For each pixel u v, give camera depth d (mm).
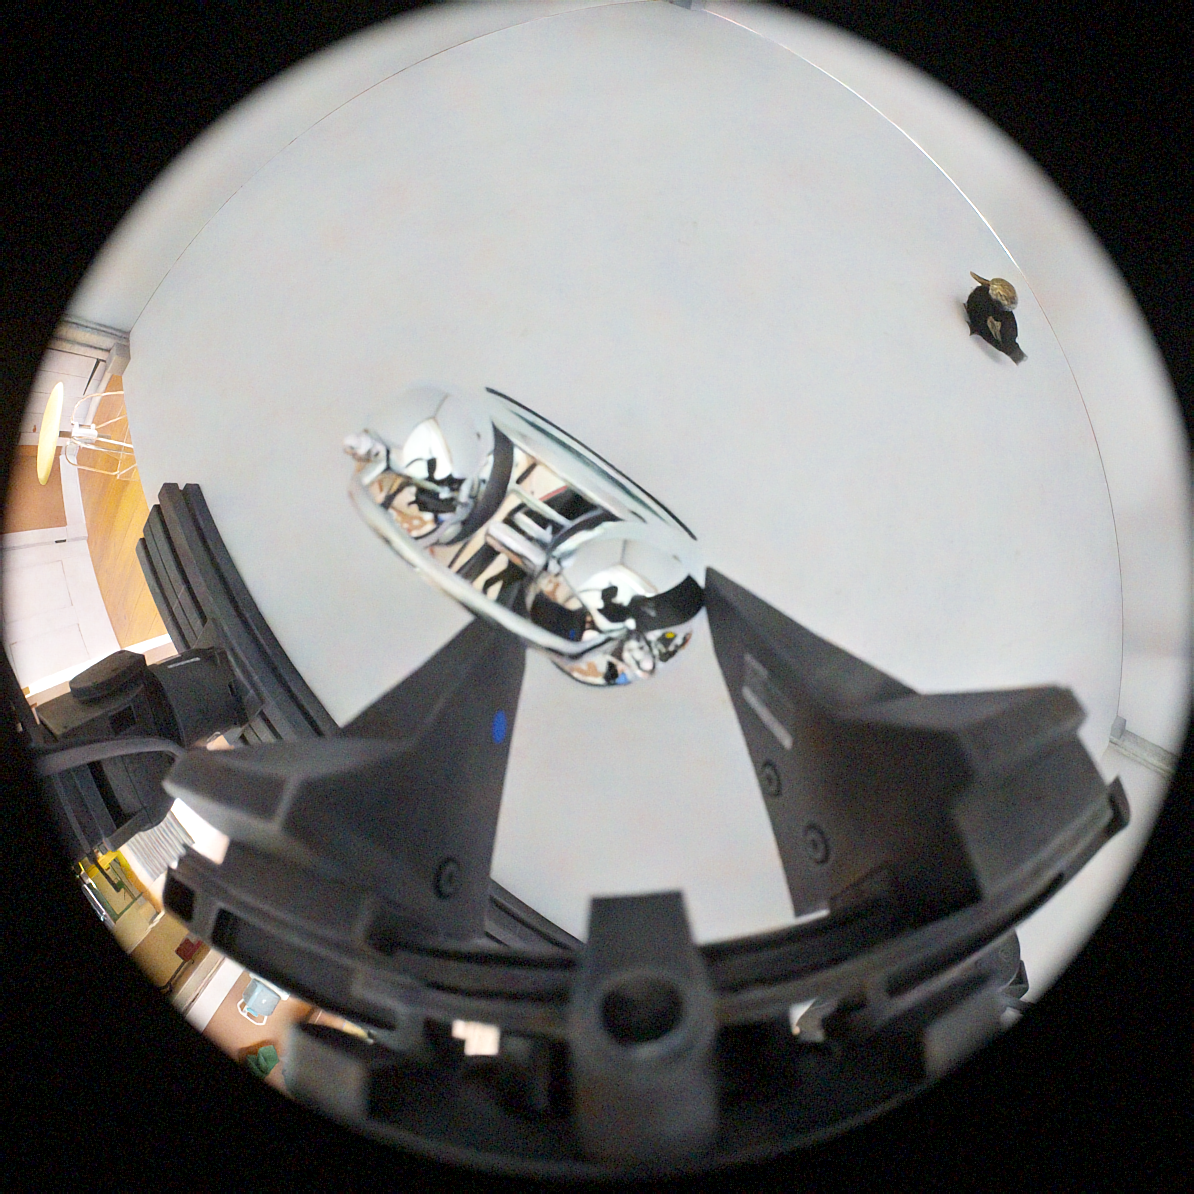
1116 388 142
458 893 55
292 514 219
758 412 214
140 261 124
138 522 1028
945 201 175
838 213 188
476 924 58
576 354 209
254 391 205
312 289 195
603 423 215
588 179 188
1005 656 239
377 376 208
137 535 1037
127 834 65
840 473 219
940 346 204
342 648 232
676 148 182
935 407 211
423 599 228
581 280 202
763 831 255
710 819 252
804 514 223
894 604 231
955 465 217
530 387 211
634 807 249
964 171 142
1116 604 237
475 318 204
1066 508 220
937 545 225
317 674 235
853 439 216
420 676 65
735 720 240
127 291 136
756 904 269
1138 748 195
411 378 209
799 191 186
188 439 208
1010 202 125
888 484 220
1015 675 243
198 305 187
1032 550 226
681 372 211
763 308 204
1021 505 221
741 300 203
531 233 195
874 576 228
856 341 206
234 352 199
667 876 260
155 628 1100
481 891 63
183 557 182
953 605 232
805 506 222
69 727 51
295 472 215
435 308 202
